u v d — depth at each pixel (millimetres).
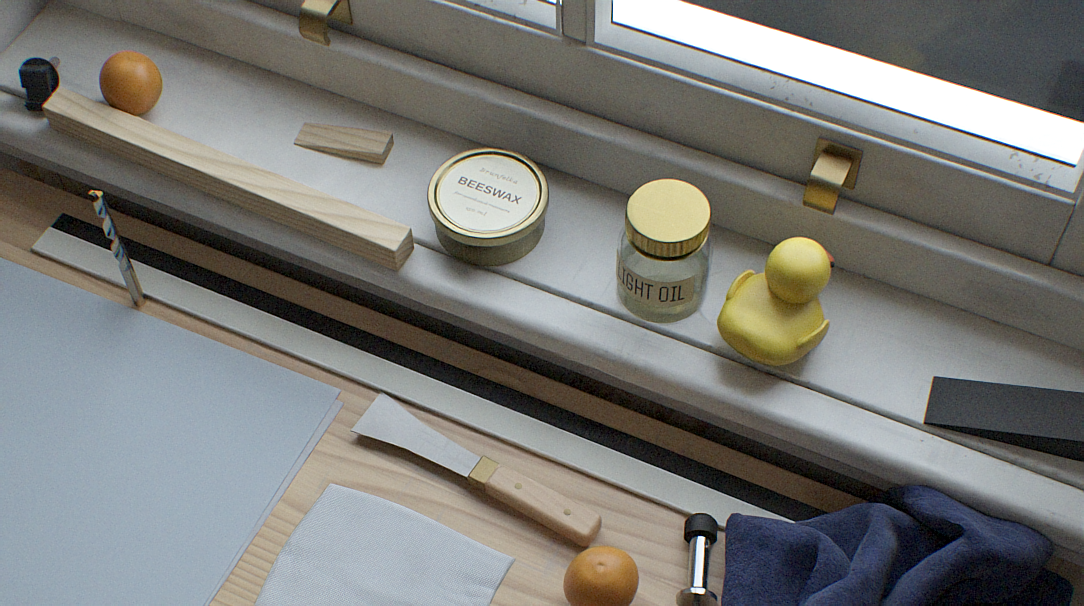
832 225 1051
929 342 1048
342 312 1166
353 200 1139
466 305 1087
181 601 1034
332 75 1180
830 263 1010
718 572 1033
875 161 1015
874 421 1015
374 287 1174
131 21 1248
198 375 1136
